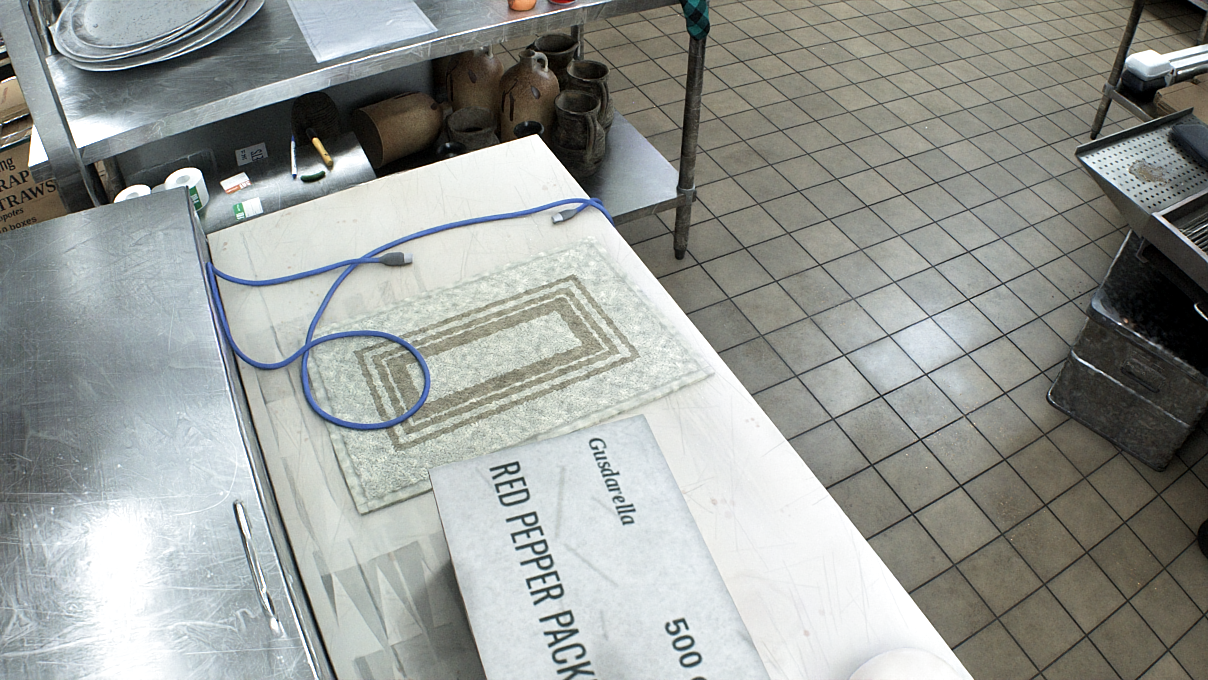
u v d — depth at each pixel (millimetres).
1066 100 3274
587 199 1120
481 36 1705
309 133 1628
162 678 575
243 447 745
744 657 571
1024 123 3119
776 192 2750
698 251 2544
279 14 1769
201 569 650
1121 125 3168
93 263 897
